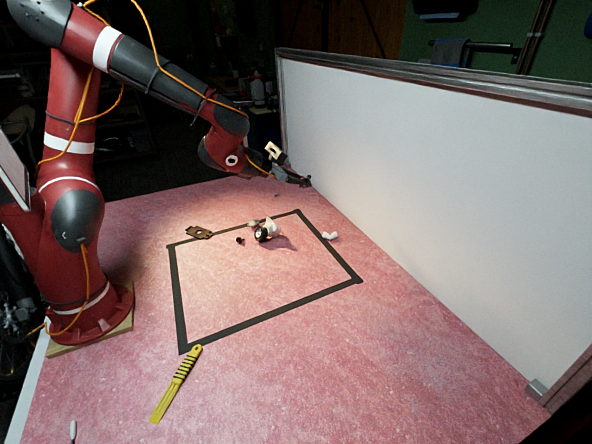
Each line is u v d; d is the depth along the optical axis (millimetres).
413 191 838
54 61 703
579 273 516
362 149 1009
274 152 874
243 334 786
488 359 709
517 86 505
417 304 853
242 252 1073
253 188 1495
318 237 1135
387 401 637
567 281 537
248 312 847
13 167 587
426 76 660
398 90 786
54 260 656
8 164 560
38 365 732
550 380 617
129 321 812
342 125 1083
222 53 5390
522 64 1170
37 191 635
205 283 948
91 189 714
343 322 809
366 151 991
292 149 1605
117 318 810
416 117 755
